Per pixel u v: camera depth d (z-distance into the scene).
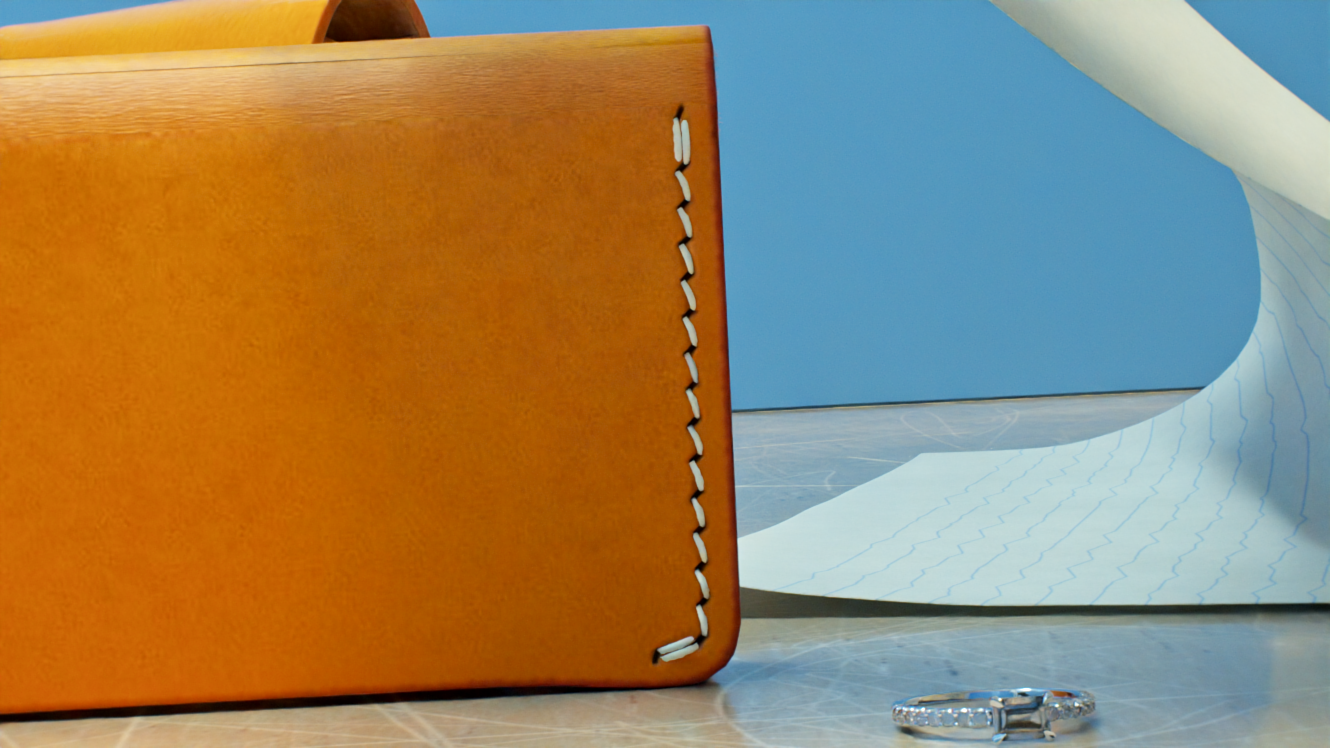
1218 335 0.746
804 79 0.743
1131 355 0.746
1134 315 0.746
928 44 0.742
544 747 0.298
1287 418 0.522
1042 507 0.485
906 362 0.746
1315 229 0.512
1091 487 0.513
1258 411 0.538
